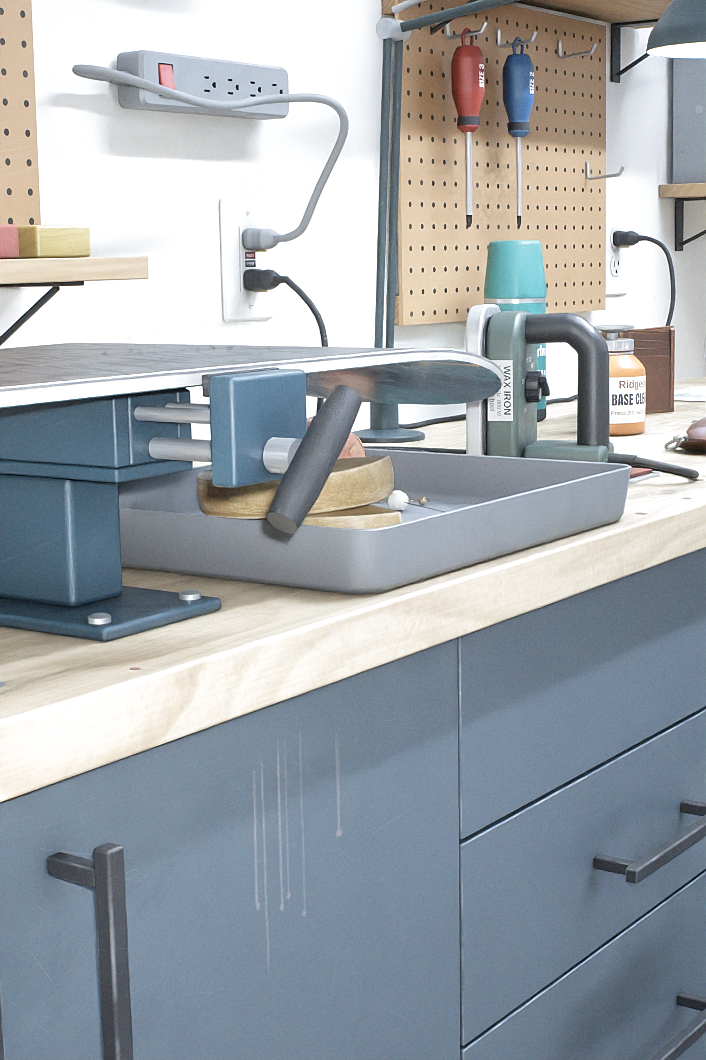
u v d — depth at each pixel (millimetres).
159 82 1612
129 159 1641
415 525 1051
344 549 1026
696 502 1390
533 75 2110
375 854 1074
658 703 1404
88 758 816
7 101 1476
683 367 2713
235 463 875
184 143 1704
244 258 1786
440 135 2040
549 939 1278
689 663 1449
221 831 945
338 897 1044
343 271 1942
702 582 1458
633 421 1892
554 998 1293
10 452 966
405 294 2006
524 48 2185
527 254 2025
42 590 981
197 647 906
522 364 1493
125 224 1644
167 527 1105
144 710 847
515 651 1200
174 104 1632
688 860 1482
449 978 1162
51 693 815
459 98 2013
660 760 1417
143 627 944
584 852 1315
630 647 1352
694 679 1461
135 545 1125
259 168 1804
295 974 1013
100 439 925
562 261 2311
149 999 905
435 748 1123
